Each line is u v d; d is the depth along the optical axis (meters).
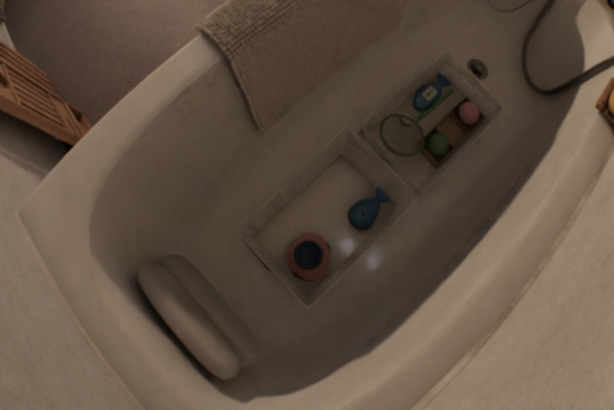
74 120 1.081
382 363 0.577
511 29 0.985
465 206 0.930
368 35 0.906
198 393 0.549
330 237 0.966
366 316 0.852
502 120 1.021
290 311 0.931
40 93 0.954
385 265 0.944
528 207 0.613
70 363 0.447
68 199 0.584
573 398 0.257
